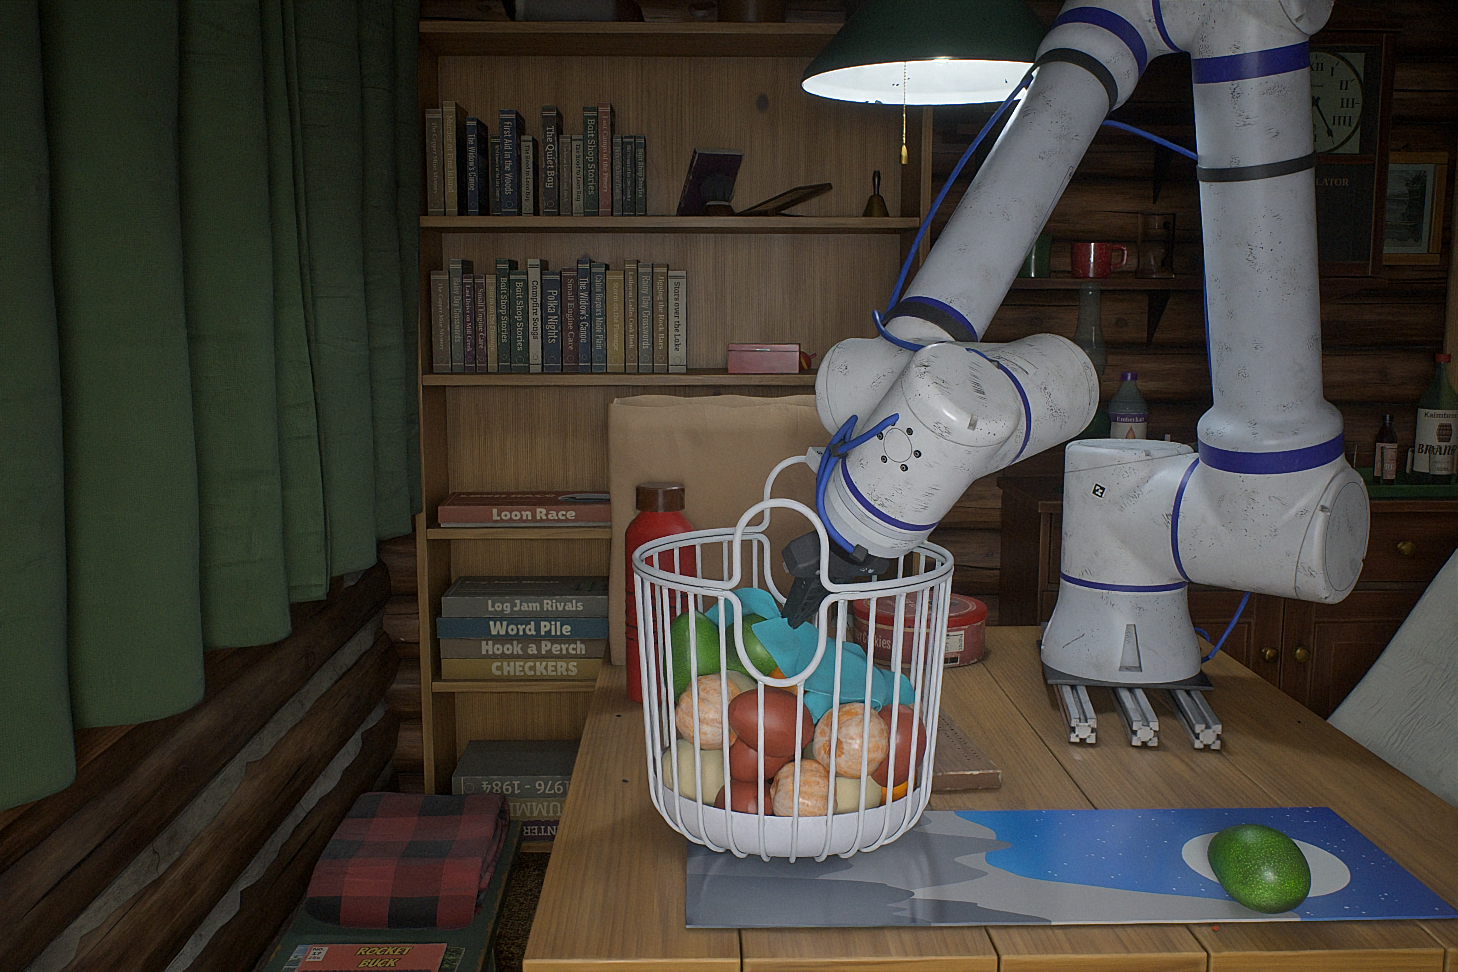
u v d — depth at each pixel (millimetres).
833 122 2912
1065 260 2998
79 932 1571
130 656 1304
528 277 2764
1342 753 1482
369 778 2849
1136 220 2989
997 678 1780
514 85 2888
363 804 1939
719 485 1804
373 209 2235
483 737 3096
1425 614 1986
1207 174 1414
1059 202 2976
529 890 2833
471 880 1742
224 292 1545
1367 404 3107
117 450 1281
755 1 2687
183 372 1333
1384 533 2674
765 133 2913
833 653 1266
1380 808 1320
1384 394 3064
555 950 1032
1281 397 1450
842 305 2970
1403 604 2680
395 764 3143
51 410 1110
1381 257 2818
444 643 2824
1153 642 1627
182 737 1834
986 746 1508
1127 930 1065
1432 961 1032
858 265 2958
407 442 2562
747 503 1809
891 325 1253
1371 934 1056
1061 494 2710
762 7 2692
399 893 1724
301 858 2359
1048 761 1459
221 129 1521
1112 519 1622
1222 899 1109
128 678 1306
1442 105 2970
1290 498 1466
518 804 2855
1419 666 1974
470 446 2999
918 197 2704
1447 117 2998
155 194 1288
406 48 2460
